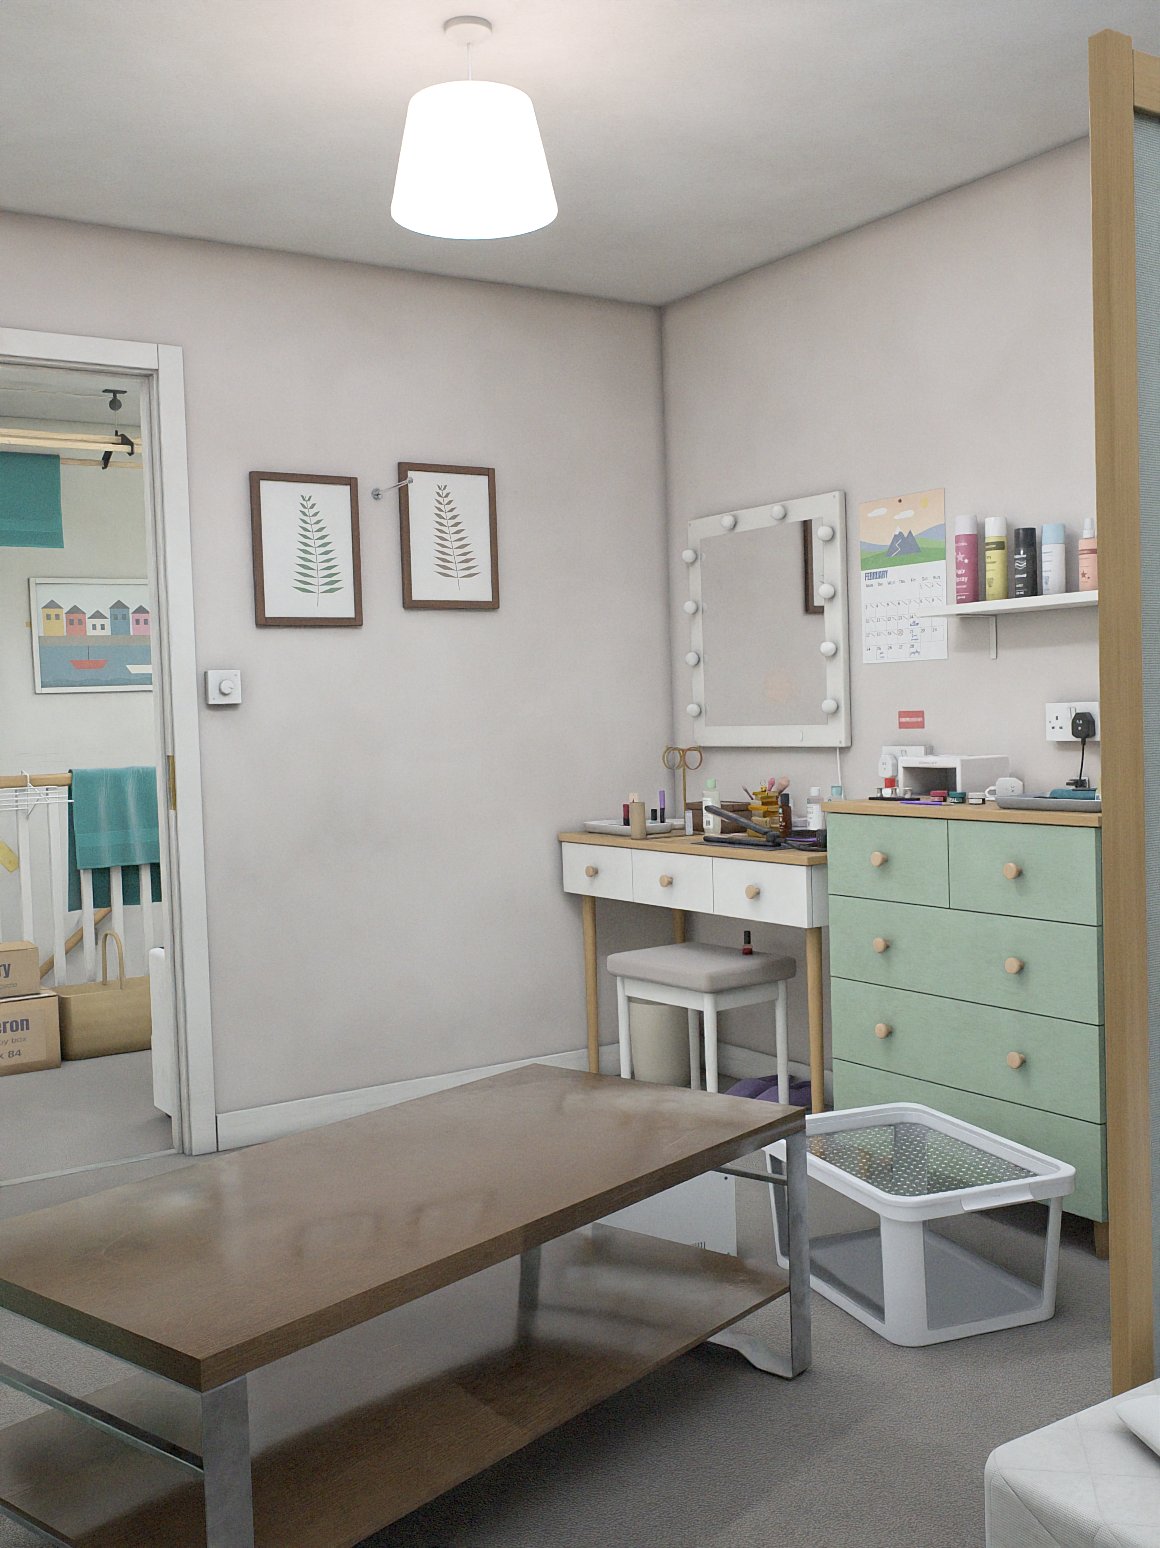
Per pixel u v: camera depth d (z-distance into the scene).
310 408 4.074
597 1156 2.287
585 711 4.576
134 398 5.771
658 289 4.498
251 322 3.980
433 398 4.276
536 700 4.480
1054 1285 2.724
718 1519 2.091
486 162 2.611
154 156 3.316
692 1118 2.482
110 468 6.260
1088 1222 3.219
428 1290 1.861
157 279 3.842
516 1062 4.449
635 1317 2.383
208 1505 1.613
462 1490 2.191
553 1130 2.437
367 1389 2.159
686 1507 2.125
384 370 4.192
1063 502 3.477
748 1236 3.200
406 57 2.858
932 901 3.280
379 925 4.214
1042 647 3.547
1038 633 3.555
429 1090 4.293
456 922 4.347
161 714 3.906
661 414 4.711
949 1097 3.267
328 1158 2.322
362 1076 4.194
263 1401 2.131
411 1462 1.944
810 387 4.159
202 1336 1.664
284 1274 1.842
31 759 6.108
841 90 3.077
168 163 3.360
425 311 4.258
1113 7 2.744
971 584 3.636
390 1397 2.131
